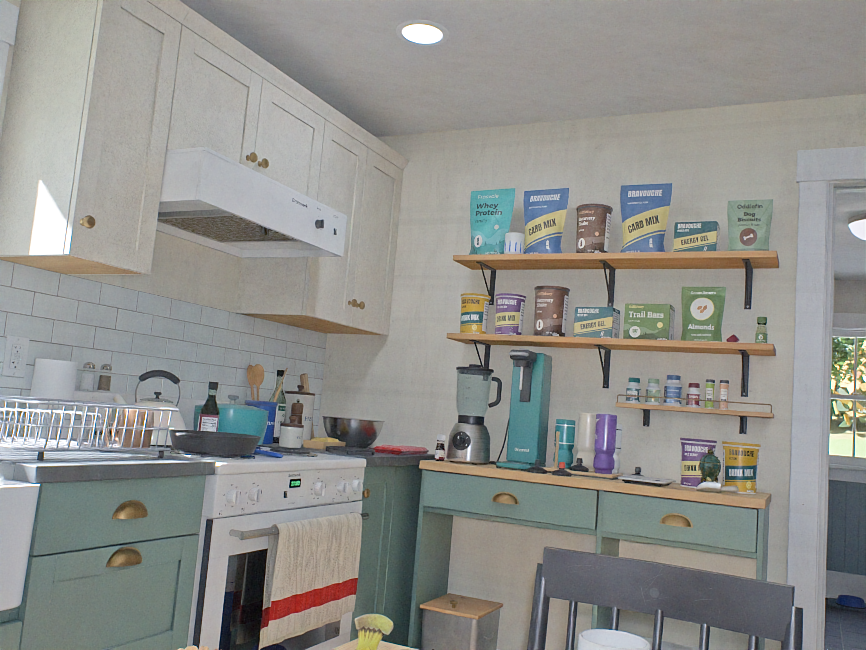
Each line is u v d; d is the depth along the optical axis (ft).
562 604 9.904
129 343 8.531
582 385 10.170
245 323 10.241
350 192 10.504
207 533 6.791
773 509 9.029
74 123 6.757
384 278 11.379
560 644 9.849
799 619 3.645
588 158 10.550
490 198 10.666
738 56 8.565
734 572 9.114
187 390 9.333
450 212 11.332
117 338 8.384
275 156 9.054
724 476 8.780
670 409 9.387
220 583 6.810
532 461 9.767
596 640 3.023
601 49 8.664
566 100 10.106
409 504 10.173
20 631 5.224
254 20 8.658
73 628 5.629
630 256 9.458
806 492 8.853
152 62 7.372
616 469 9.504
